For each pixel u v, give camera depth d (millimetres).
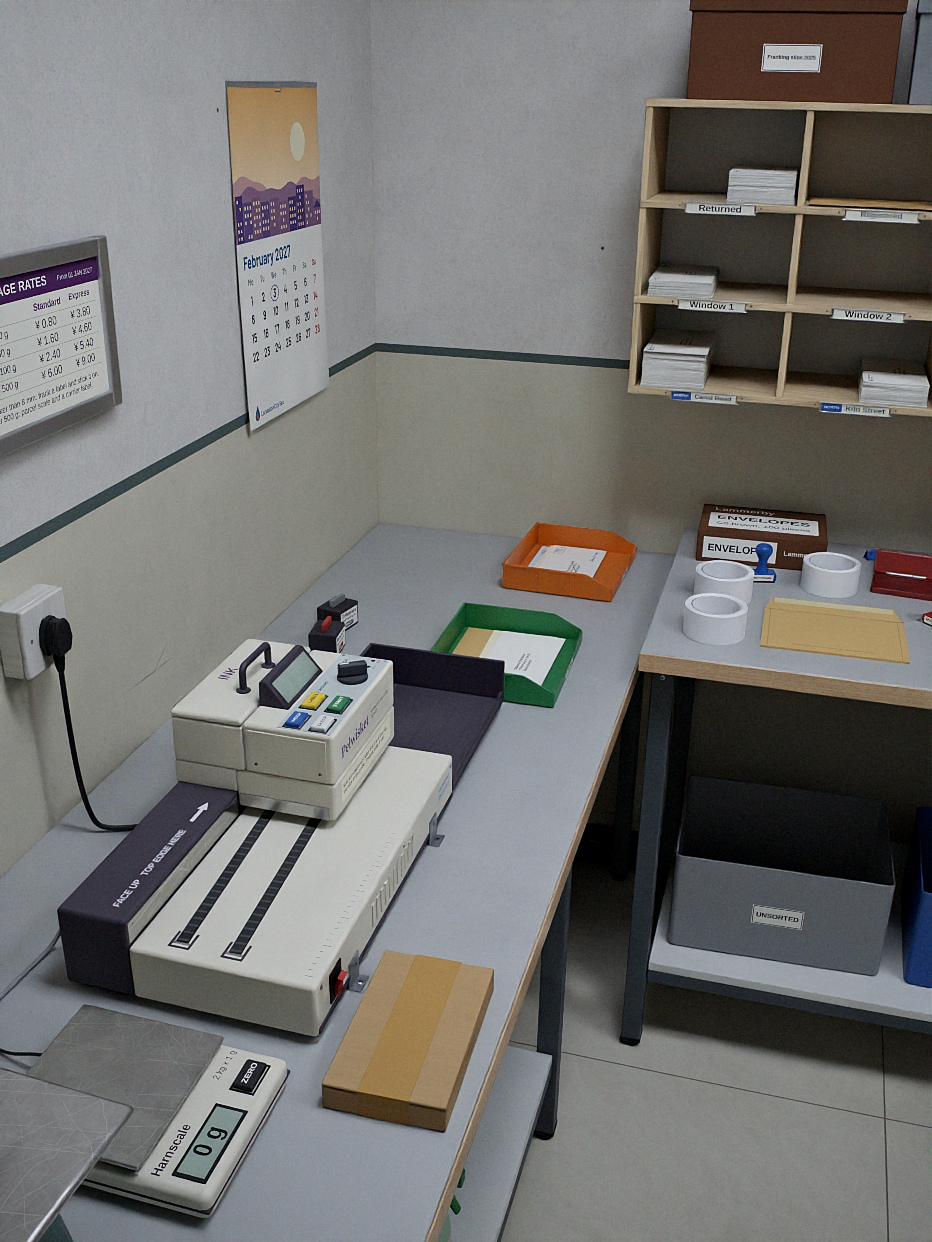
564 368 2401
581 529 2472
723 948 2220
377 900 1333
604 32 2142
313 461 2249
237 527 1974
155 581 1736
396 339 2474
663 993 2417
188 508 1805
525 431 2474
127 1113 809
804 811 2389
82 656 1576
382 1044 1165
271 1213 1021
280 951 1222
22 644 1387
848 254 2165
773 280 2219
